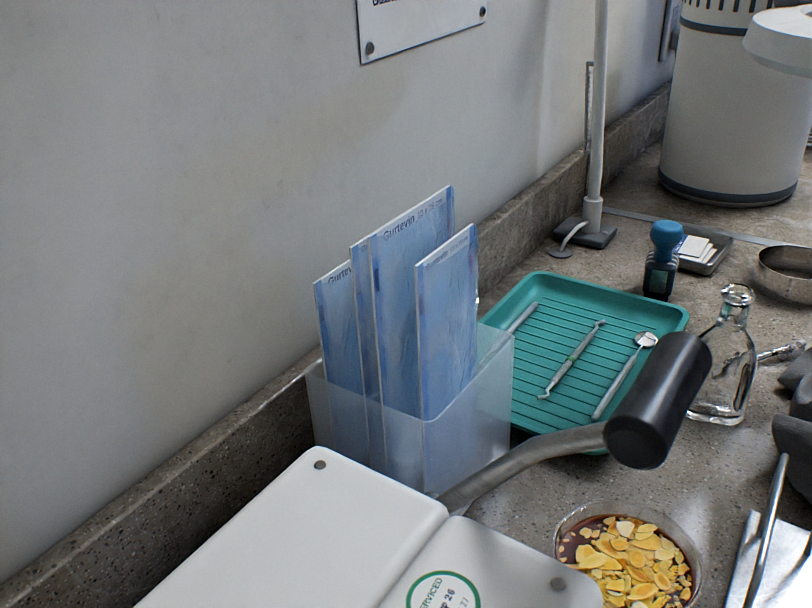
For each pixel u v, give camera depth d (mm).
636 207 1071
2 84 348
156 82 421
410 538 346
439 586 320
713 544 531
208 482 526
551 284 860
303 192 559
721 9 936
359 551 340
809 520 546
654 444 280
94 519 462
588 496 577
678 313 779
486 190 833
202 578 330
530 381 706
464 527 350
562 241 982
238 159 492
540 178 951
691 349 324
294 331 597
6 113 354
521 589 318
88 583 454
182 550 522
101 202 411
